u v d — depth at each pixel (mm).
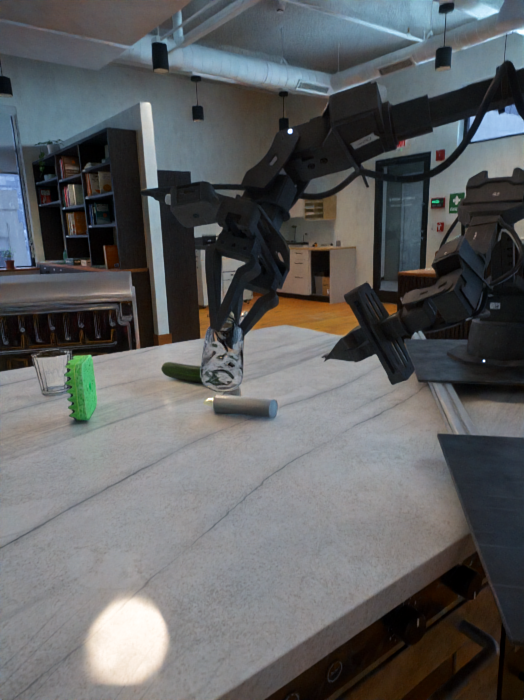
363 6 5726
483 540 480
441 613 592
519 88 454
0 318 2444
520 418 877
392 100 7550
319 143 518
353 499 628
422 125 487
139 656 407
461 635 628
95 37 4559
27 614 456
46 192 7113
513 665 737
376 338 741
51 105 7049
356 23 6173
